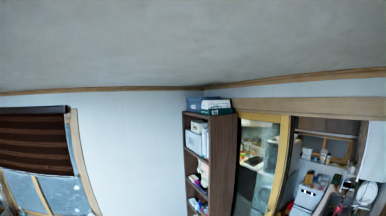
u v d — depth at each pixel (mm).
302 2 127
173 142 1542
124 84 1110
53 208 885
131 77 776
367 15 78
